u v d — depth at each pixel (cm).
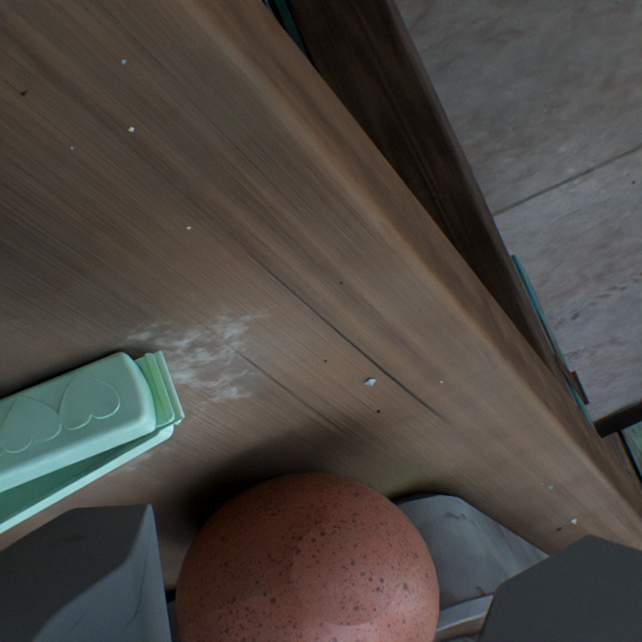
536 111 218.0
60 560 22.9
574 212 253.3
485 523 48.1
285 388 35.1
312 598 35.7
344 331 33.3
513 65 204.5
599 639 20.2
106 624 22.3
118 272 27.5
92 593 21.9
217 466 38.2
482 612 43.1
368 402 37.7
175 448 36.1
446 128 102.4
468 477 46.4
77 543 23.5
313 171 26.6
